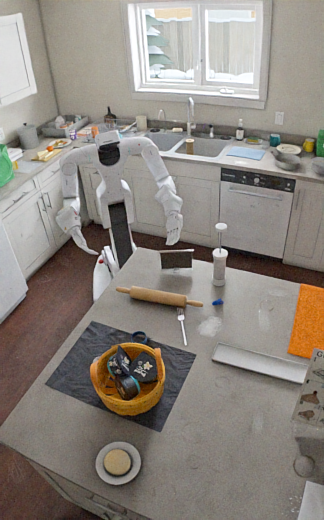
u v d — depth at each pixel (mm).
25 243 3029
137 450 1152
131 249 2388
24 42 2714
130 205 2212
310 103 2767
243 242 3194
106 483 1067
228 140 3143
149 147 1991
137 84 3308
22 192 2854
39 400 1310
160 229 3495
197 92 3131
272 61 2681
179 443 1165
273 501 991
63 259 3459
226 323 1561
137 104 3408
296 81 2704
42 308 2968
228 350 1447
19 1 2857
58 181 3236
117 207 2236
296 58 2590
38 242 3186
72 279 3229
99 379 1326
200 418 1232
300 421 1174
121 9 2838
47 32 3246
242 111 3052
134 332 1521
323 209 2692
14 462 1970
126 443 1156
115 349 1342
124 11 2846
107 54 3184
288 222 2885
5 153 2601
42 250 3263
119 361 1275
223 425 1205
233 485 1042
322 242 2862
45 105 3602
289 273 3133
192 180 3013
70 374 1398
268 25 2503
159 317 1610
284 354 1416
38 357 2582
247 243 3183
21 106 3301
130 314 1633
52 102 3687
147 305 1670
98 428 1219
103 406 1285
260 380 1334
